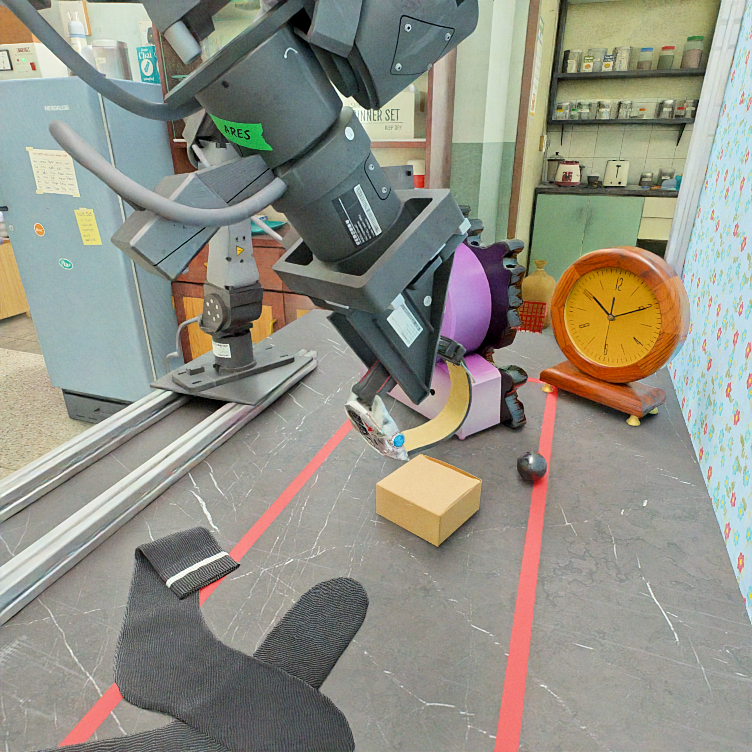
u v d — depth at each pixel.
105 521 0.545
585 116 4.226
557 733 0.371
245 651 0.431
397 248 0.256
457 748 0.362
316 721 0.373
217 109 0.233
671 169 4.116
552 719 0.380
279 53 0.221
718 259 0.735
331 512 0.591
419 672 0.414
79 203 1.851
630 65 4.110
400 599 0.479
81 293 2.018
